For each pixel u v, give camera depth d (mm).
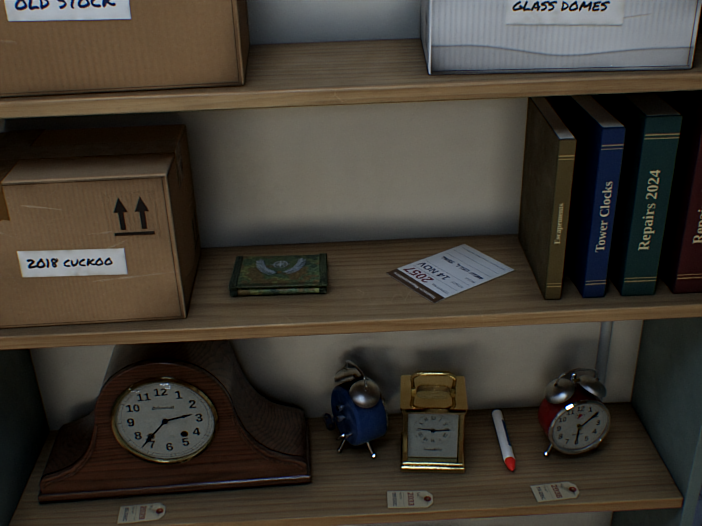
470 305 1077
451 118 1176
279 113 1162
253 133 1174
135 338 1050
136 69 912
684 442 1206
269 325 1050
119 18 885
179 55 909
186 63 913
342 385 1296
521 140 1196
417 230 1255
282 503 1229
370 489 1250
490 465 1289
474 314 1057
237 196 1217
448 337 1346
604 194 1016
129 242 1012
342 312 1071
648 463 1282
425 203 1235
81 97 909
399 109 1167
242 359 1349
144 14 886
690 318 1168
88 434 1262
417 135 1186
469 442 1339
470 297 1095
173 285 1043
